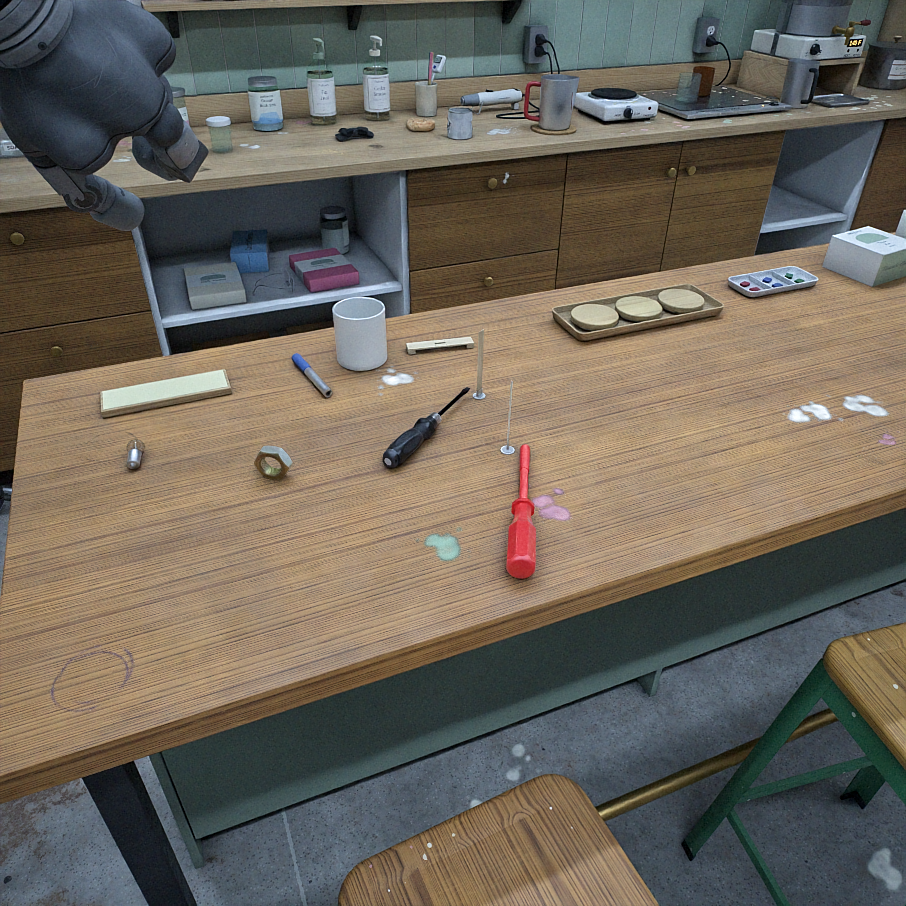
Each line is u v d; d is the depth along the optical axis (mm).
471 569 822
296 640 741
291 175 2090
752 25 3062
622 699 1762
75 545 847
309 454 991
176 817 1330
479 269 2525
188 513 893
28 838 1488
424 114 2607
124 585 798
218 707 681
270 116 2395
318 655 726
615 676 1651
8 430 2214
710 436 1033
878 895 1417
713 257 2894
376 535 865
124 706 678
